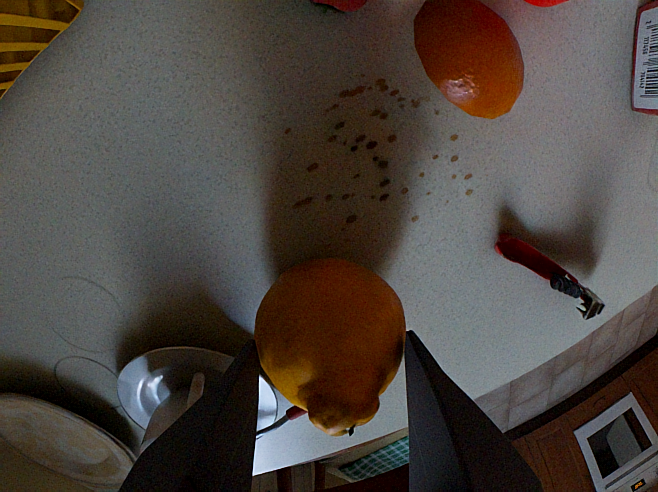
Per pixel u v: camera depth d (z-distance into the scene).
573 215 0.071
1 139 0.102
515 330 0.137
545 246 0.093
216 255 0.144
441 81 0.060
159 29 0.068
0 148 0.106
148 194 0.124
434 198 0.102
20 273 0.163
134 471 0.083
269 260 0.142
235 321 0.173
